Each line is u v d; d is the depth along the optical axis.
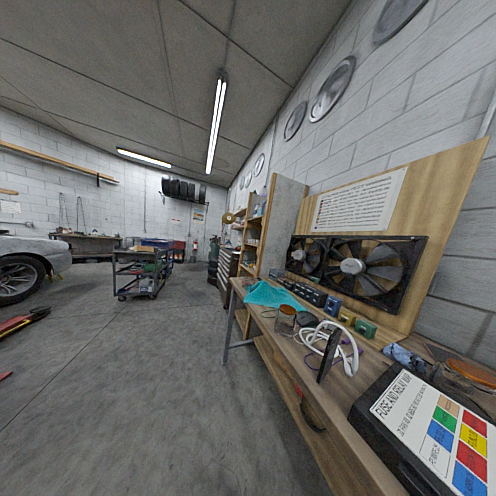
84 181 3.152
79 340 1.126
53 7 1.140
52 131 2.702
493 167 0.434
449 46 0.535
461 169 0.421
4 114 2.319
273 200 1.067
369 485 0.181
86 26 1.228
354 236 0.636
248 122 2.017
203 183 4.459
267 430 0.726
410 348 0.448
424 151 0.574
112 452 0.595
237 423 0.739
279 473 0.595
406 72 0.647
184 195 3.844
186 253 4.729
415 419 0.217
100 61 1.482
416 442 0.189
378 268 0.546
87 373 0.890
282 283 0.915
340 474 0.519
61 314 1.400
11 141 2.413
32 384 0.797
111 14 1.139
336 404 0.257
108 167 3.401
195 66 1.422
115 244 3.827
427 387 0.275
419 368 0.351
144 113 2.087
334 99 0.978
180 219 4.424
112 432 0.652
